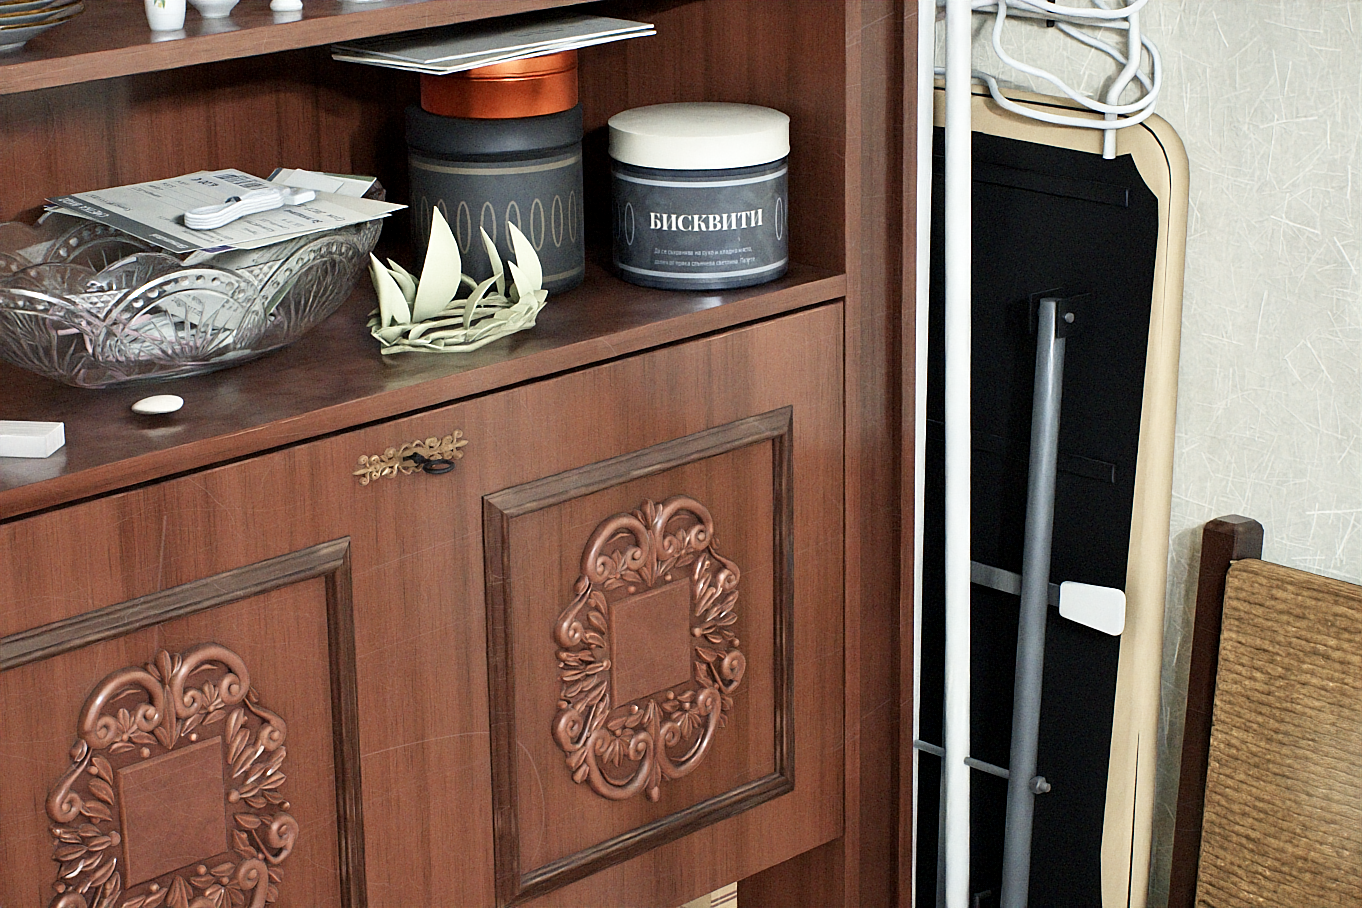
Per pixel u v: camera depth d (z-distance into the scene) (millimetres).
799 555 2433
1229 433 2540
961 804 2705
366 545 2115
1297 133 2432
